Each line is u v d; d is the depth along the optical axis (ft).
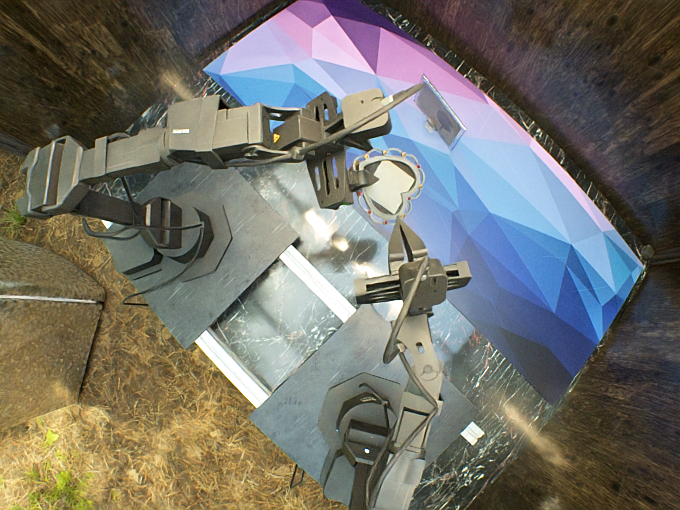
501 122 2.992
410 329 1.367
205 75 3.073
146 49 2.463
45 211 1.212
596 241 2.821
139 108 2.924
